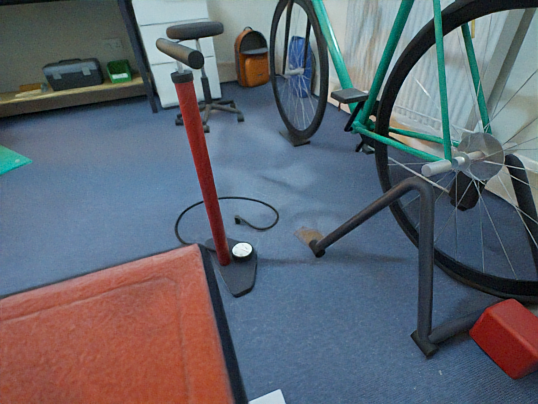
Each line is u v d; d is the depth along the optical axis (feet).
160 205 3.885
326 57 3.588
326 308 2.480
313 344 2.240
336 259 2.911
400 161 4.370
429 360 2.088
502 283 2.091
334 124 5.688
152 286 0.937
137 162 4.961
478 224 3.170
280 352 2.208
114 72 7.664
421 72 3.857
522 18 2.910
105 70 7.863
